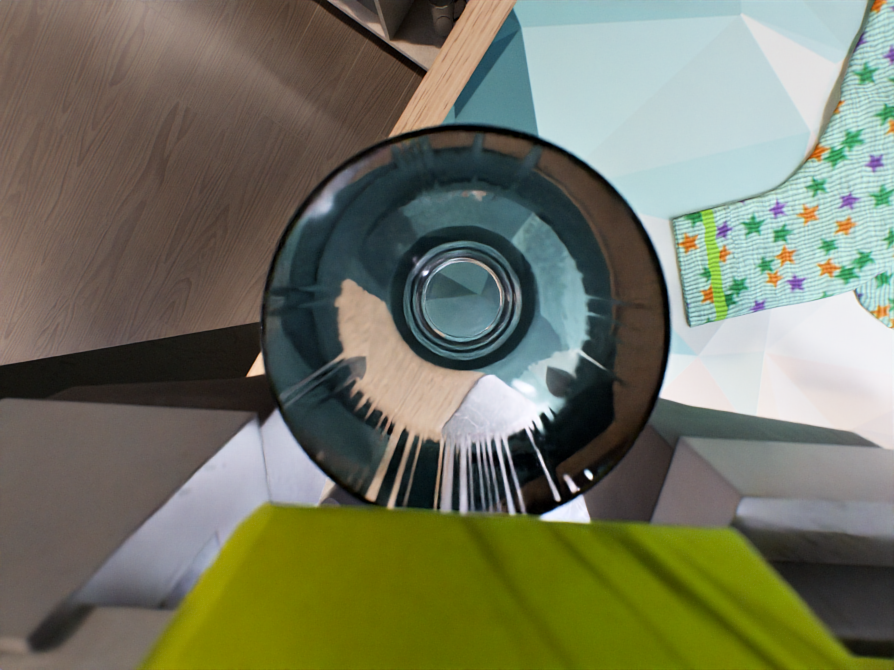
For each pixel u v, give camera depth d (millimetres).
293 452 60
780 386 199
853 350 194
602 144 185
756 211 183
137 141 1197
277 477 55
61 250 1266
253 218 1215
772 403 200
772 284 188
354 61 1127
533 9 178
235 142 1181
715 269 188
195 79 1159
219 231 1227
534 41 180
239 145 1182
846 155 176
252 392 59
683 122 182
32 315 1307
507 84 184
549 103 184
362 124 1153
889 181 175
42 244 1266
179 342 722
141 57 1158
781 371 198
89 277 1275
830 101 177
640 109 182
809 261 186
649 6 175
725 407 202
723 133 182
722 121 181
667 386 202
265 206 1207
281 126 1167
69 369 512
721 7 174
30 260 1277
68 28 1156
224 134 1180
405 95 1134
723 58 177
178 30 1140
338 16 1111
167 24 1139
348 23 1112
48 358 507
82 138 1205
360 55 1124
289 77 1144
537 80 183
